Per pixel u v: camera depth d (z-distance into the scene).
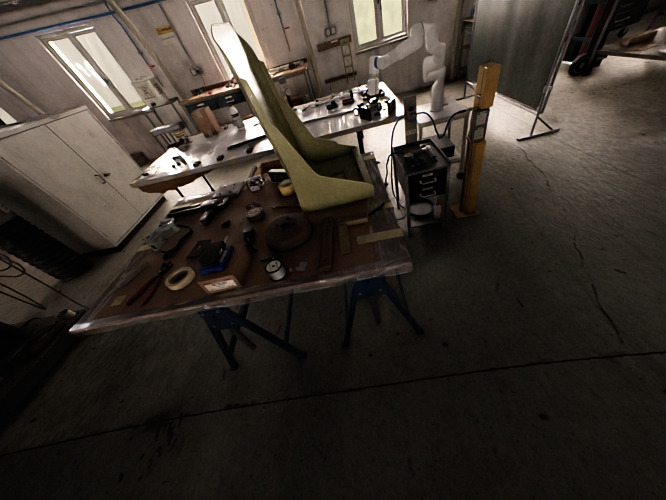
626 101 2.758
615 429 1.047
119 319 0.942
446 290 1.642
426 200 2.177
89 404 1.659
